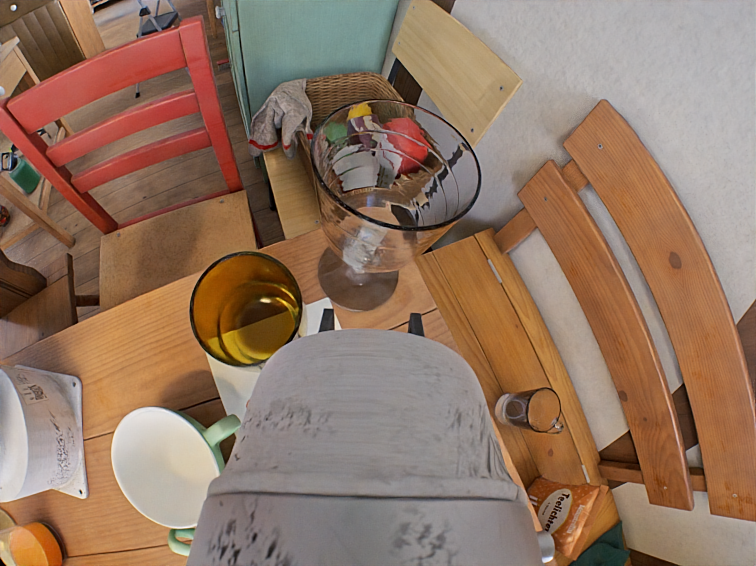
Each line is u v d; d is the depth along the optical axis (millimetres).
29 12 566
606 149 341
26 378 130
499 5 409
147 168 1083
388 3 640
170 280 520
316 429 56
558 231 487
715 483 211
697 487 255
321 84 640
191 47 290
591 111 337
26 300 396
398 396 65
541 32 372
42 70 922
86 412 177
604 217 426
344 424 57
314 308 268
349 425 57
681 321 293
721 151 200
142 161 428
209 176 1128
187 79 1347
